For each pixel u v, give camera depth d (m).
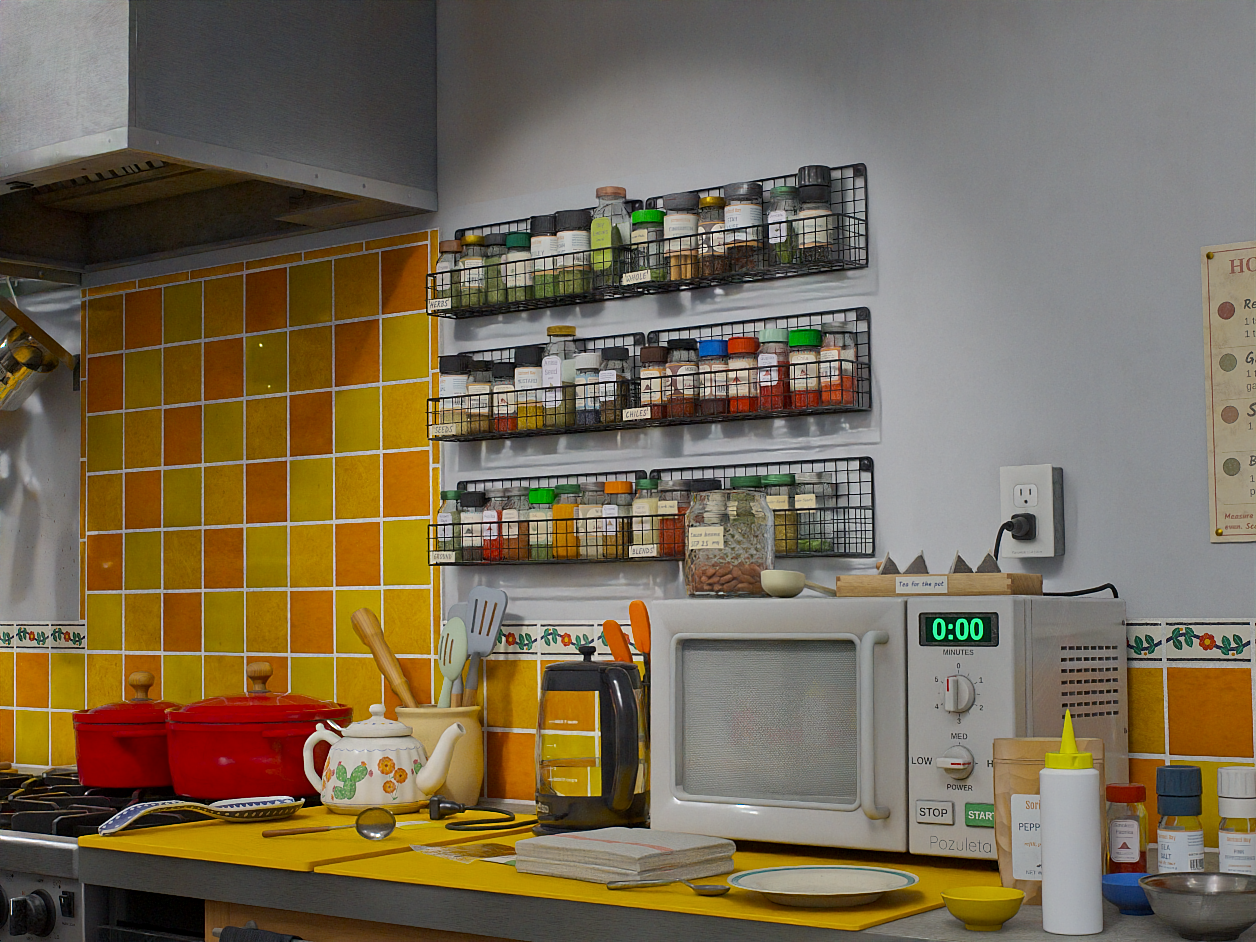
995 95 2.585
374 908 2.240
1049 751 1.989
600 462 2.963
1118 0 2.484
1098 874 1.820
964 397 2.595
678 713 2.437
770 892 1.933
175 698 3.518
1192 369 2.405
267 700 2.992
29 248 3.625
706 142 2.868
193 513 3.509
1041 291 2.533
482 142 3.136
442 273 3.073
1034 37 2.554
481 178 3.134
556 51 3.050
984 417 2.575
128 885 2.506
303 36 2.969
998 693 2.167
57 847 2.600
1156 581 2.422
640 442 2.918
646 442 2.912
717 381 2.772
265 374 3.408
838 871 2.081
